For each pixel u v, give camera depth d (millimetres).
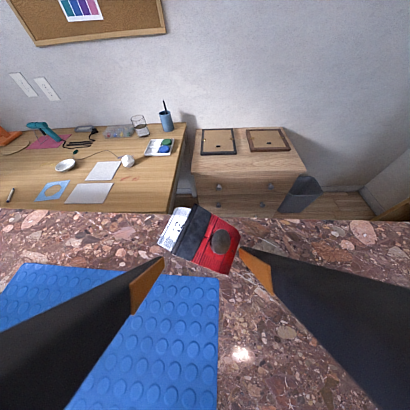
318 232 335
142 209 541
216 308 257
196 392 198
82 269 306
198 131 953
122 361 220
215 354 221
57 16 574
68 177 669
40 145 854
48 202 583
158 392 200
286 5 555
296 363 213
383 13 555
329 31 606
